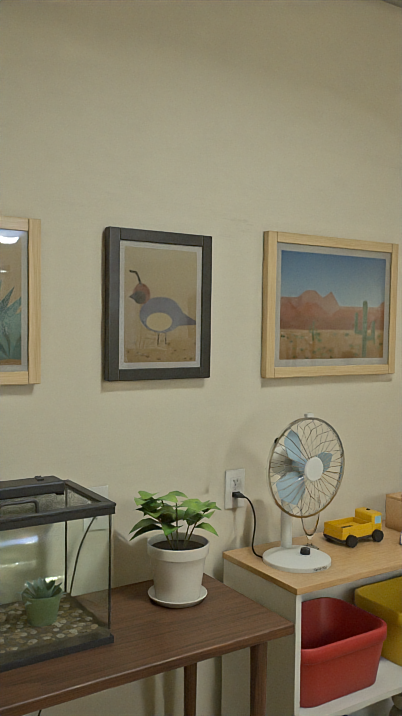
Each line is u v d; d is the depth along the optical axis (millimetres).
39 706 1319
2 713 1281
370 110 2317
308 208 2195
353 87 2271
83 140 1780
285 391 2184
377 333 2359
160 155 1901
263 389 2136
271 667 1864
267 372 2104
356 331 2305
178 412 1975
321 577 1845
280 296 2124
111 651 1502
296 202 2168
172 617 1677
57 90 1736
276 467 1968
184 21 1921
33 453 1750
